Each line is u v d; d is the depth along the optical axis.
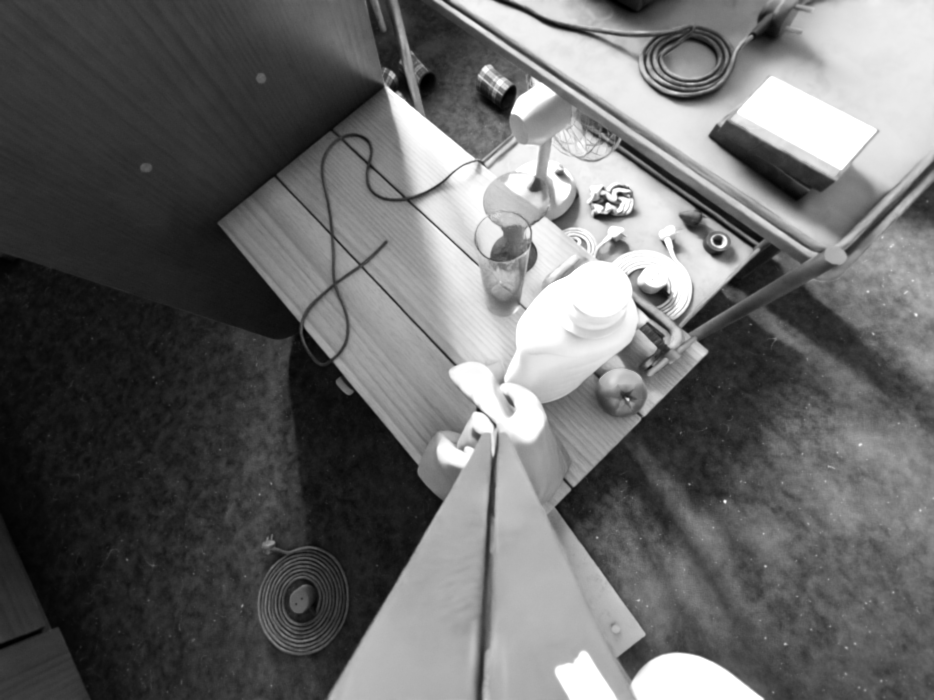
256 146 0.555
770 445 0.927
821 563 0.855
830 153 0.325
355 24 0.521
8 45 0.316
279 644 0.938
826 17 0.399
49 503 1.103
